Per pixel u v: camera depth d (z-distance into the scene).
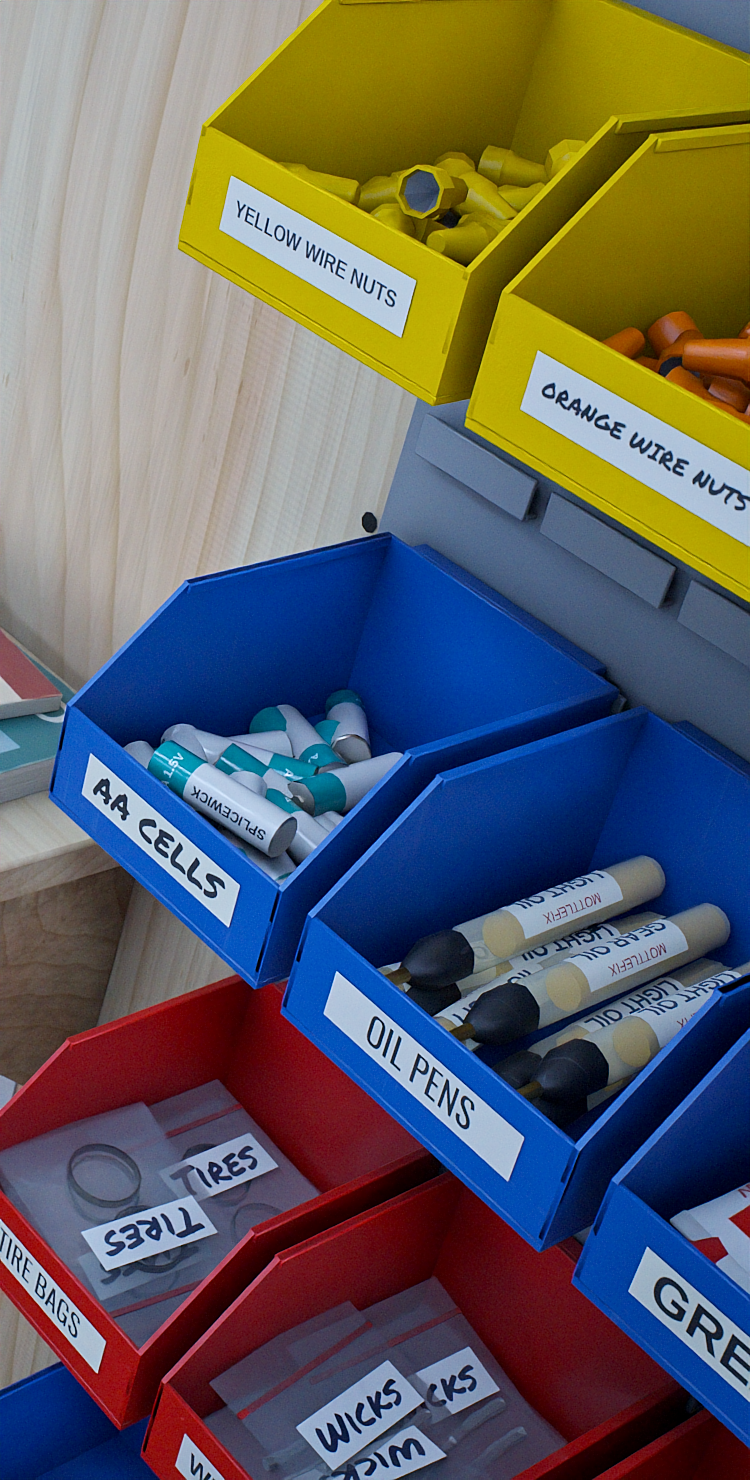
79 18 0.889
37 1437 0.955
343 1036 0.643
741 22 0.650
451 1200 0.799
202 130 0.630
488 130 0.702
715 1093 0.578
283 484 0.838
